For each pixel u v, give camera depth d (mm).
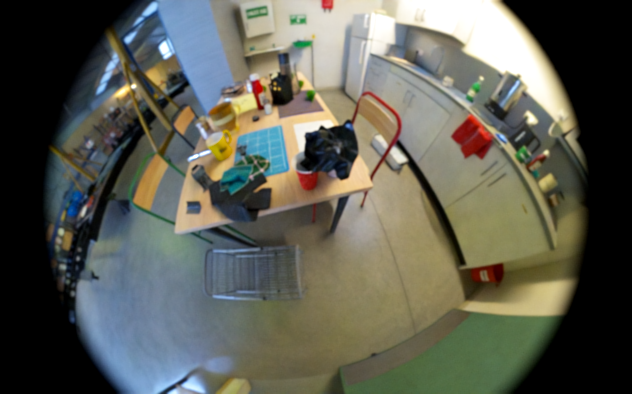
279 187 452
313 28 1262
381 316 826
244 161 482
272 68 1751
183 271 950
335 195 442
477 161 638
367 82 1591
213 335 725
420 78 816
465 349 305
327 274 990
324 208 1226
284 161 497
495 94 385
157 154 543
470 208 772
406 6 520
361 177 465
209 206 426
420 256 1010
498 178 482
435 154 1025
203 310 816
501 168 463
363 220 1172
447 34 462
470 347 293
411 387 276
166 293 828
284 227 1156
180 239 1087
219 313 822
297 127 593
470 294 781
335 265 1019
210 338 708
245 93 851
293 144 541
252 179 460
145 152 1917
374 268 996
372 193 1285
